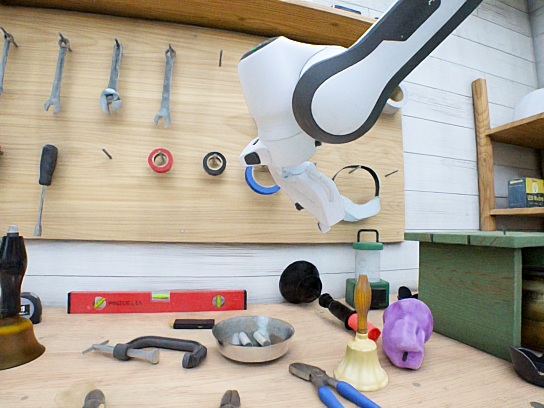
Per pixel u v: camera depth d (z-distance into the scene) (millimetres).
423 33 243
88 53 688
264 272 797
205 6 707
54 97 622
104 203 681
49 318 567
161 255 730
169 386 355
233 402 309
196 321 583
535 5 1184
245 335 483
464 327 491
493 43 1119
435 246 569
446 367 407
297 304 780
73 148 668
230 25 787
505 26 1153
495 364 407
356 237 852
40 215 591
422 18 235
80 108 677
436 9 231
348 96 271
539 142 1042
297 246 826
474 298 478
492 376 373
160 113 683
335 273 857
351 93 269
